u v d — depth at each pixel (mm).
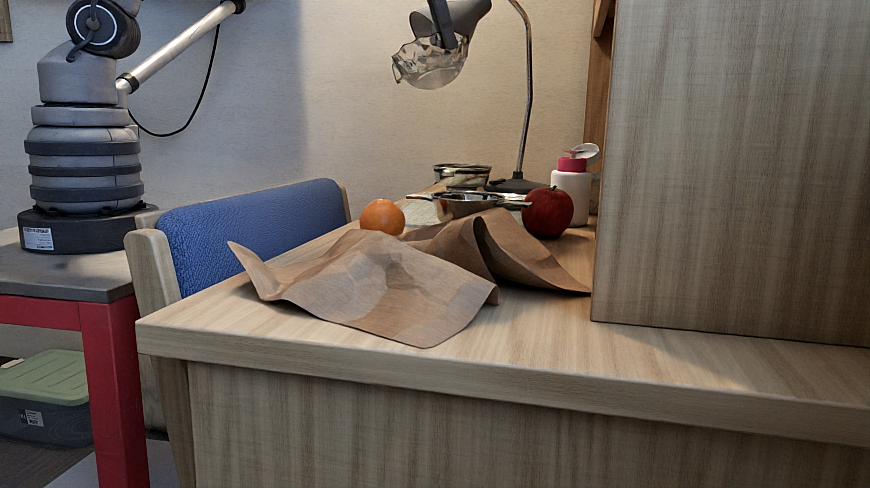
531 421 393
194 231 605
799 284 419
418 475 422
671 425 372
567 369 370
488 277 493
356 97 1473
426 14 1072
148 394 1629
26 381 1620
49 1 1616
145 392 1629
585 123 1324
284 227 765
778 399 342
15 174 1763
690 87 409
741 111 405
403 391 411
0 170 1773
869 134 390
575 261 655
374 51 1439
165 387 591
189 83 1571
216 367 443
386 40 1427
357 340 409
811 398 340
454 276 468
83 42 743
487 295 455
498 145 1417
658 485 382
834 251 410
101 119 770
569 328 444
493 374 380
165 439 1640
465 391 387
